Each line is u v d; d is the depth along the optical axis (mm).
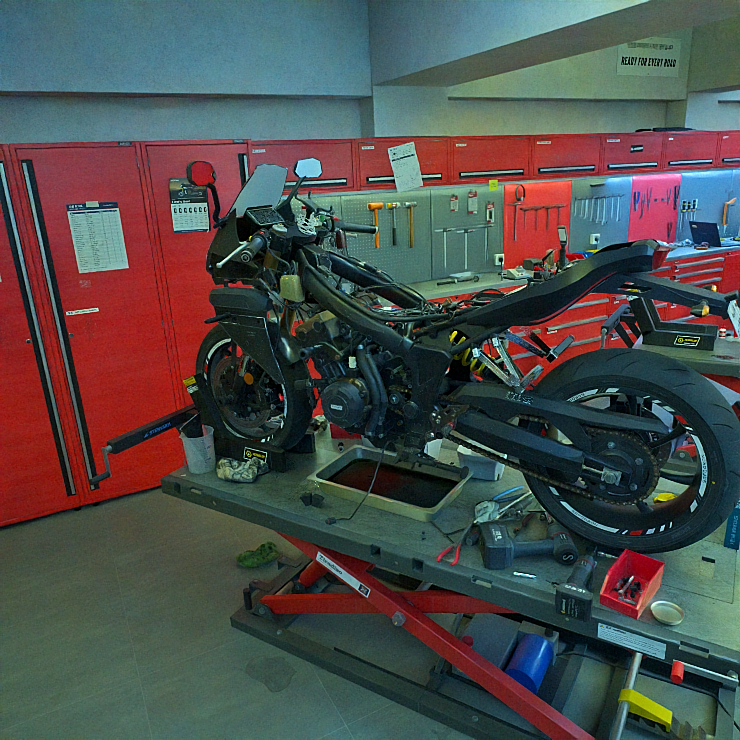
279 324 2252
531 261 5050
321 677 2311
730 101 5846
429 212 4688
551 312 1645
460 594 2013
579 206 5392
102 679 2352
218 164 3438
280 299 2080
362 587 2140
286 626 2566
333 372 2054
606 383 1665
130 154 3217
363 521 2065
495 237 5044
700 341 3557
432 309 1972
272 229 2066
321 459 2528
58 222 3140
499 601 1729
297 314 2530
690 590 1662
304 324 2058
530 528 1980
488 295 1863
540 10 2662
